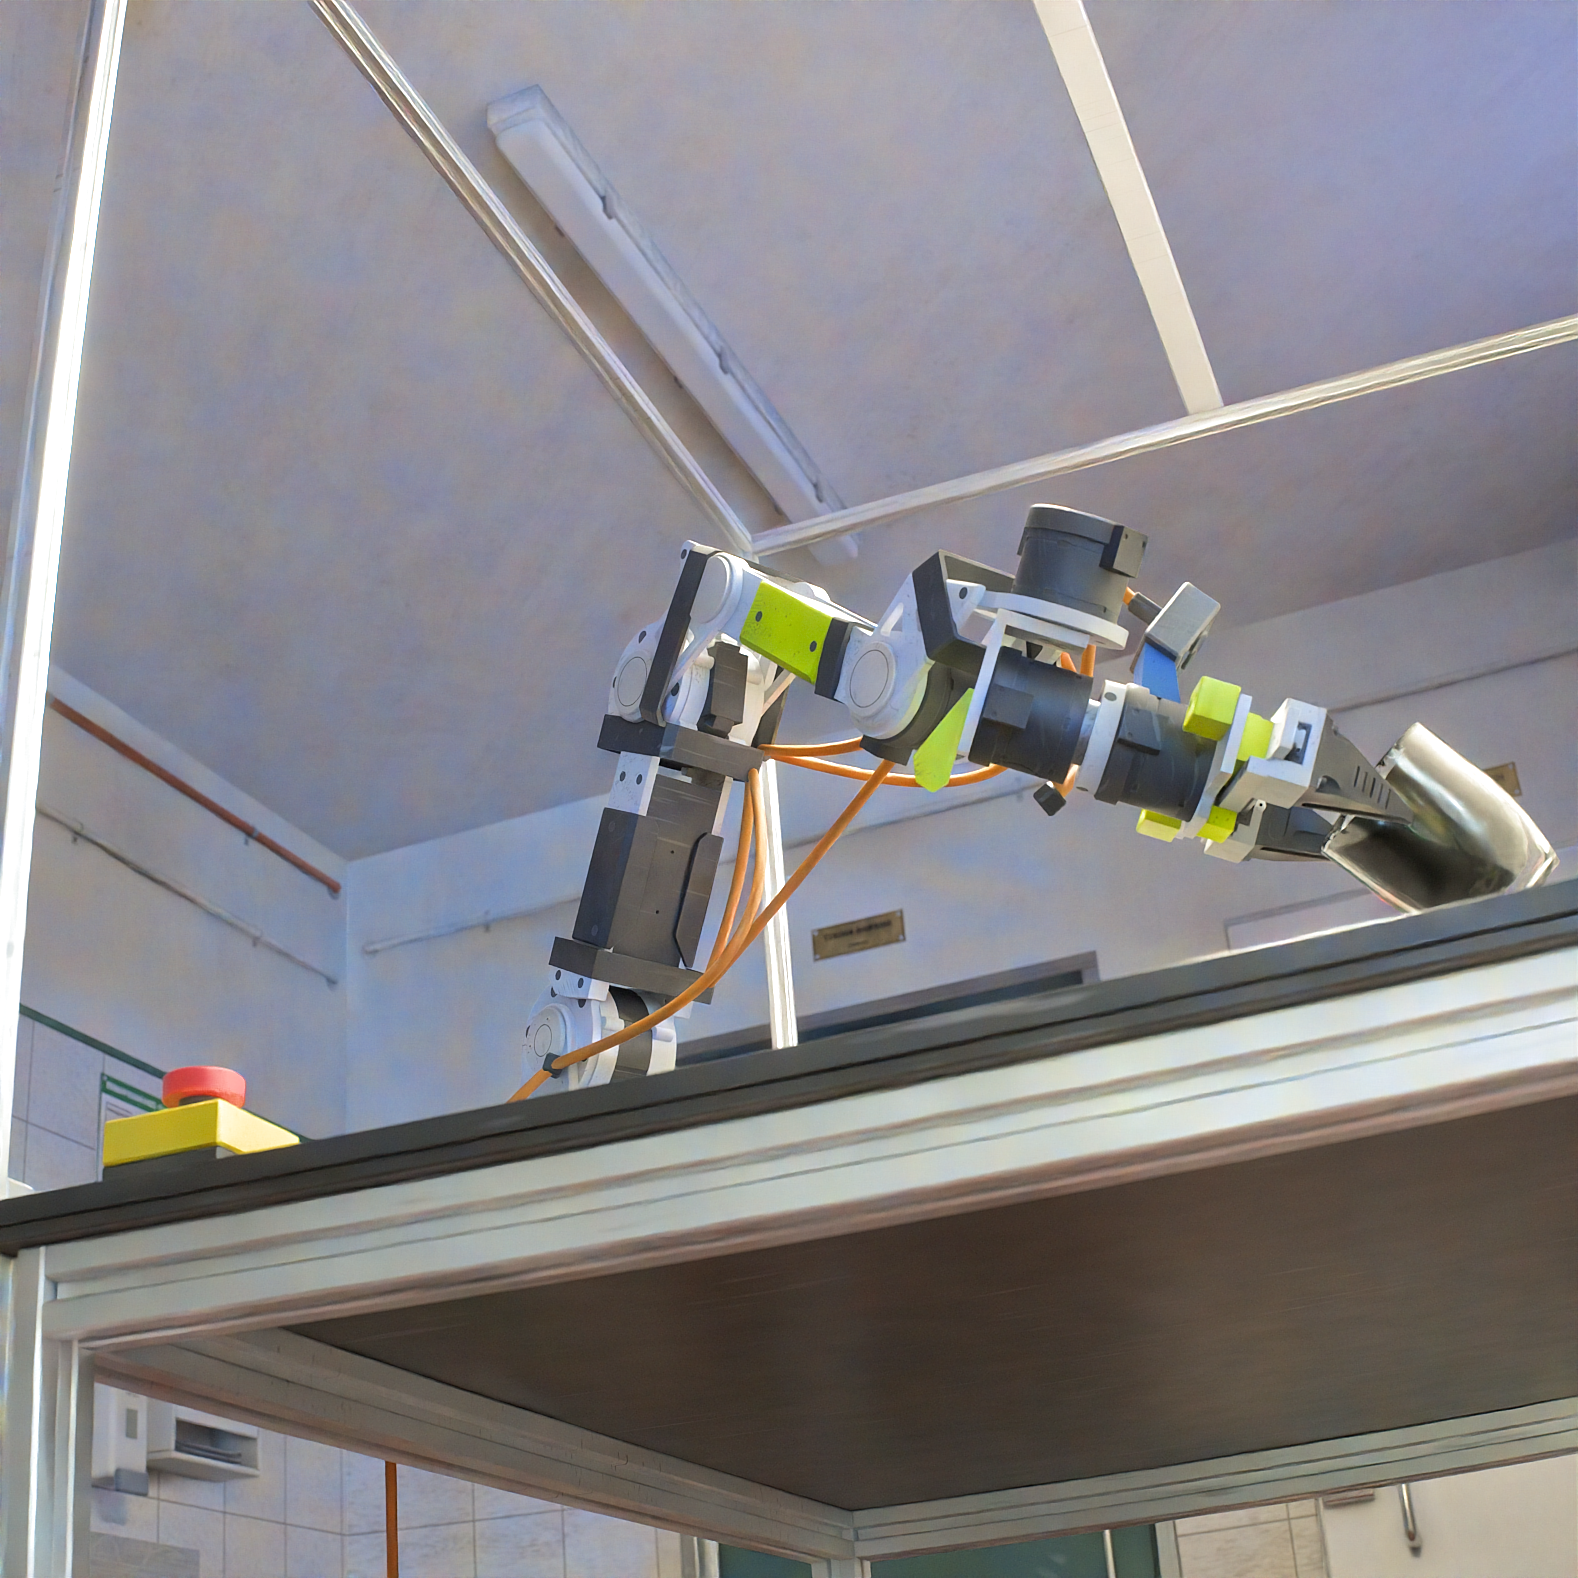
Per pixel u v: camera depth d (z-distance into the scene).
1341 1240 1.077
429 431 3.491
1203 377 2.107
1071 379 3.502
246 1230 0.871
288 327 3.225
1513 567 4.087
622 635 4.116
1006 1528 1.759
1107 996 0.767
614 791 1.350
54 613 3.877
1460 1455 1.651
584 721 4.407
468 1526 4.150
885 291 3.268
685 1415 1.353
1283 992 0.745
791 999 2.078
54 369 1.118
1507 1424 1.647
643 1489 1.429
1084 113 1.765
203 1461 3.696
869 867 4.383
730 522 2.240
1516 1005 0.728
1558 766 3.899
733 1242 0.821
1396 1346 1.358
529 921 4.655
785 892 1.306
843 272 3.221
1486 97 2.962
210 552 3.747
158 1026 4.085
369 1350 1.126
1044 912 4.194
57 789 3.960
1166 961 4.056
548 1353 1.160
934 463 3.688
